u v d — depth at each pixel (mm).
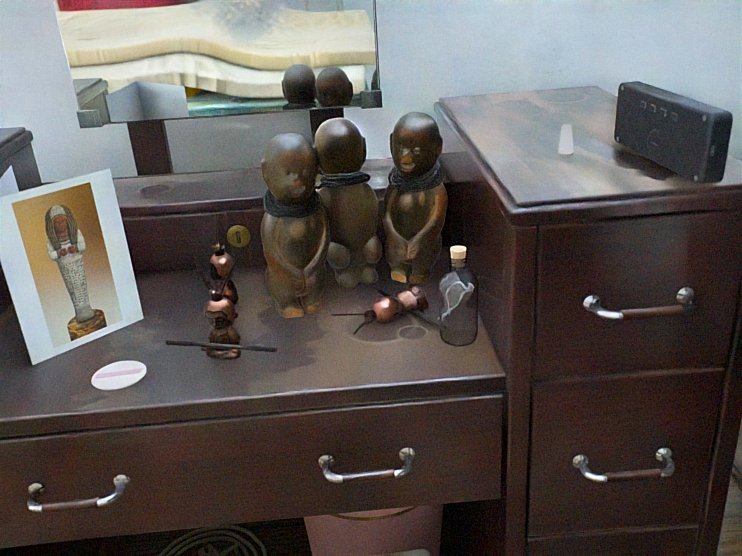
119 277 801
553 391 692
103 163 1118
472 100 982
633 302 657
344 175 813
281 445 705
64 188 731
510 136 803
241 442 700
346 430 703
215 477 716
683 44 1102
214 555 1162
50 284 747
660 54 1106
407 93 1104
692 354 685
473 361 712
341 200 825
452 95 1110
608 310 658
